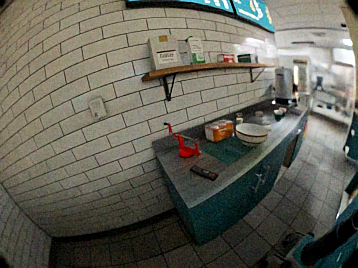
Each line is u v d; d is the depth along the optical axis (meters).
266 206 0.998
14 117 0.358
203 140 0.936
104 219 0.923
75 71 0.537
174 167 0.718
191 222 0.555
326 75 2.483
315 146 1.386
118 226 1.019
